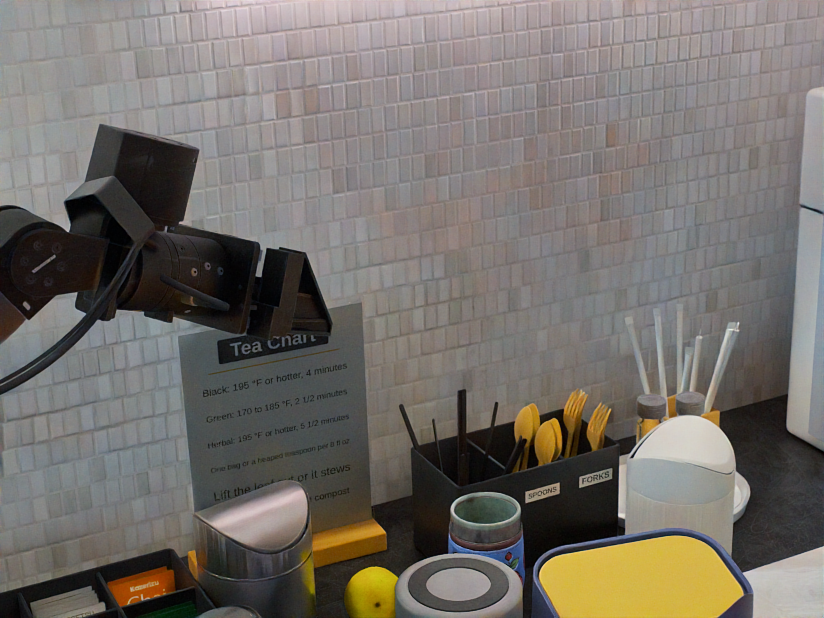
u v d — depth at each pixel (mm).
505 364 1879
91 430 1645
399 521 1811
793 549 1718
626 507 1666
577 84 1798
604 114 1830
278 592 1479
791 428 1987
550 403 1932
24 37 1480
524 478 1650
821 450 1953
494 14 1716
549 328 1893
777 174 1989
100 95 1534
